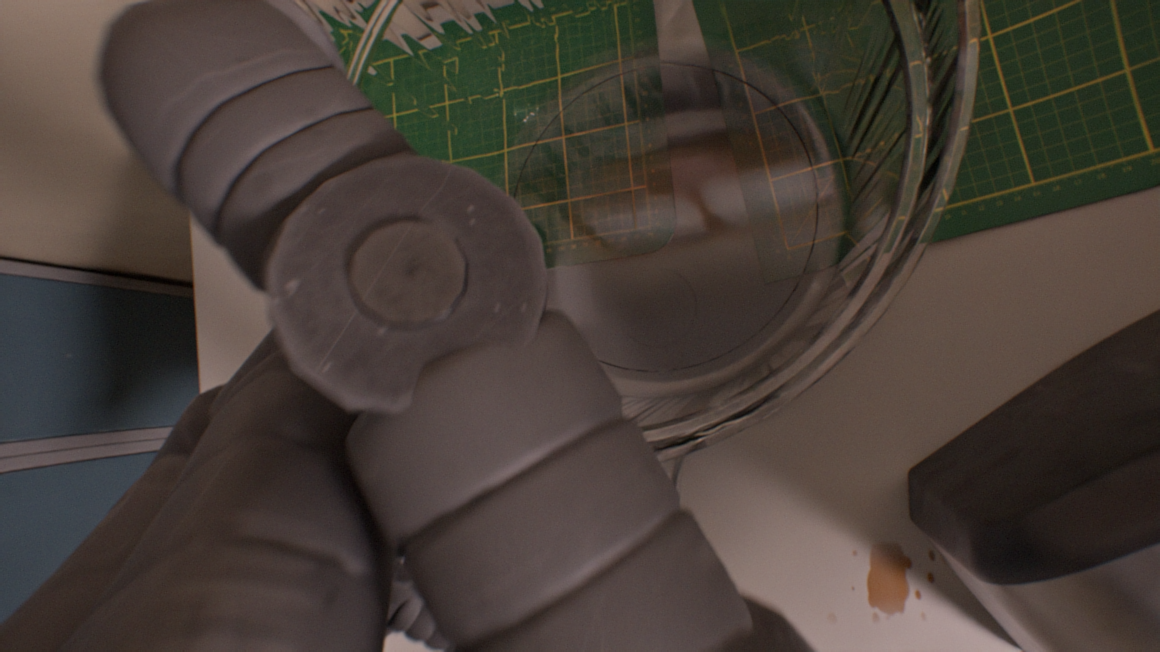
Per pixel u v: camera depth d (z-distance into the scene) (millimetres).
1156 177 377
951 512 288
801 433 422
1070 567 228
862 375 414
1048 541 233
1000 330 393
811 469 419
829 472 416
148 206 899
